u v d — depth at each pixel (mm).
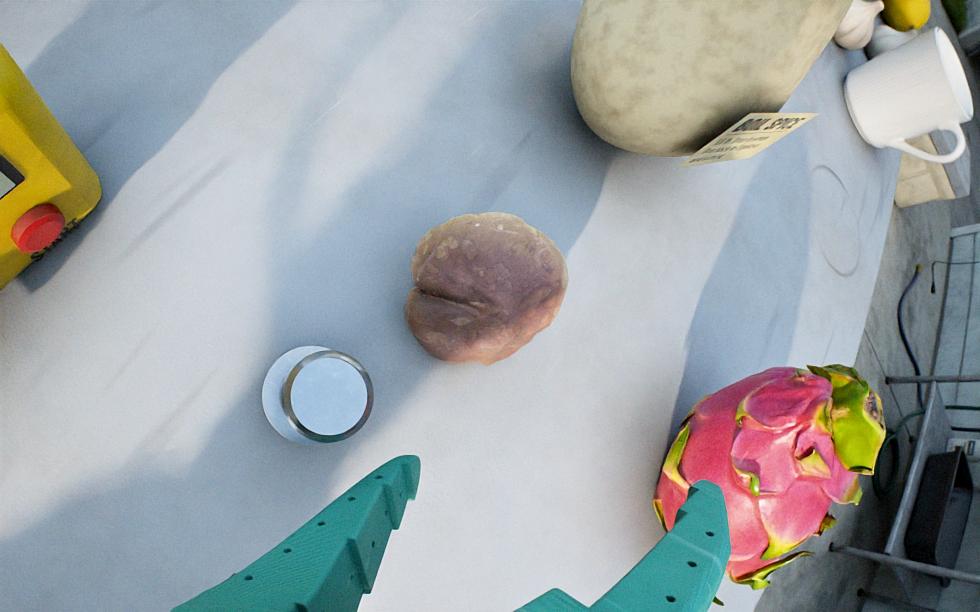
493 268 140
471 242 137
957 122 266
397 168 172
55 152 93
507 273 141
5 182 84
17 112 73
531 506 191
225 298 149
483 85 187
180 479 142
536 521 192
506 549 187
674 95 143
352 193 165
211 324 147
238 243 150
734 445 152
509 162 190
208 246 146
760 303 254
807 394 137
